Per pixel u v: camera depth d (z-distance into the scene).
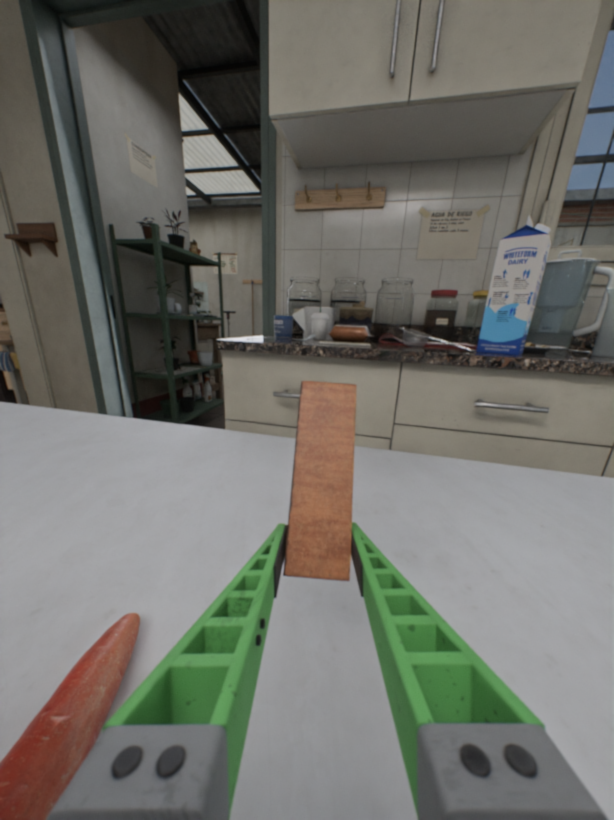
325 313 0.911
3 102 1.290
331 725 0.175
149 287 2.161
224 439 0.580
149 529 0.327
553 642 0.227
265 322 1.303
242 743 0.068
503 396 0.663
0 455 0.478
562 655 0.219
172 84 2.323
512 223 1.022
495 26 0.692
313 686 0.193
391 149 0.968
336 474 0.153
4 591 0.249
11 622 0.225
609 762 0.166
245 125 2.963
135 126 2.047
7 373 2.939
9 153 1.350
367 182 1.080
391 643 0.077
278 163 1.126
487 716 0.066
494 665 0.210
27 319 1.570
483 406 0.638
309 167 1.100
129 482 0.417
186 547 0.304
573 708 0.188
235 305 5.072
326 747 0.166
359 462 0.508
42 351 1.625
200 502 0.379
